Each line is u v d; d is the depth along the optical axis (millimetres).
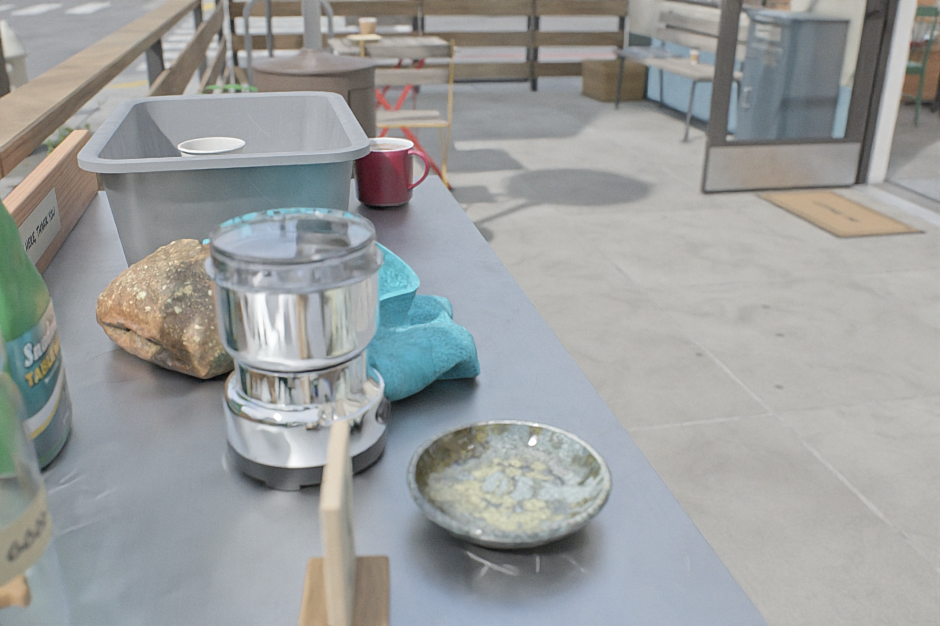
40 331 568
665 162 5190
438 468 565
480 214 4135
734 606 470
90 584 479
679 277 3385
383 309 719
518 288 904
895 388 2547
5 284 540
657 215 4161
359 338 550
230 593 475
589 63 7293
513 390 698
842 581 1760
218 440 622
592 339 2843
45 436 576
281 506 550
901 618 1659
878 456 2201
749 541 1881
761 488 2067
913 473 2129
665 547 517
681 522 540
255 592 476
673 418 2373
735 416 2388
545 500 541
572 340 2834
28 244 875
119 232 873
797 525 1934
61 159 1038
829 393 2515
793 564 1810
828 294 3241
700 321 2990
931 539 1886
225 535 522
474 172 4892
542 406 674
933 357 2746
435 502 534
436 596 476
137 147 1083
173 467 589
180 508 546
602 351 2760
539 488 553
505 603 471
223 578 486
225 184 856
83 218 1116
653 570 498
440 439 577
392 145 1194
